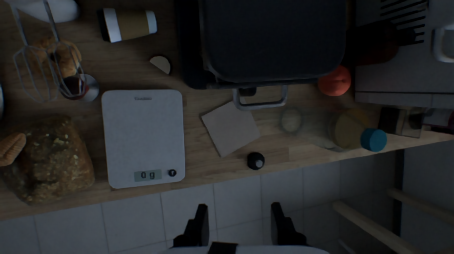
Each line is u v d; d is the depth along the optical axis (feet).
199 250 0.409
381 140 1.353
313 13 0.990
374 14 2.024
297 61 0.997
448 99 1.577
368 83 2.157
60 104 1.673
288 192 5.822
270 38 0.950
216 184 5.261
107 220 4.702
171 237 5.124
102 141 1.782
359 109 2.250
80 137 1.689
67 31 1.629
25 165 1.439
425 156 5.958
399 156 6.565
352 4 2.243
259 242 5.774
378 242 6.944
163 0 1.776
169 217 5.055
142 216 4.890
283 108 2.176
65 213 4.472
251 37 0.928
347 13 2.240
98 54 1.701
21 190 1.461
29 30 1.569
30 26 1.568
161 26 1.796
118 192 1.862
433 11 0.896
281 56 0.974
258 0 0.917
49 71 1.558
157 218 4.986
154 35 1.790
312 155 2.333
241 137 2.088
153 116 1.807
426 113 2.450
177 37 1.744
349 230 6.558
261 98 2.102
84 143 1.719
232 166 2.107
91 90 1.672
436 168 5.747
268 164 2.207
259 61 0.950
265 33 0.942
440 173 5.677
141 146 1.810
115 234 4.781
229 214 5.445
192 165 2.004
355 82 2.298
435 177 5.790
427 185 5.986
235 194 5.423
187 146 1.971
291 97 2.185
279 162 2.237
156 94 1.793
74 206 1.784
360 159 6.339
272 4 0.935
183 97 1.911
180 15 1.685
